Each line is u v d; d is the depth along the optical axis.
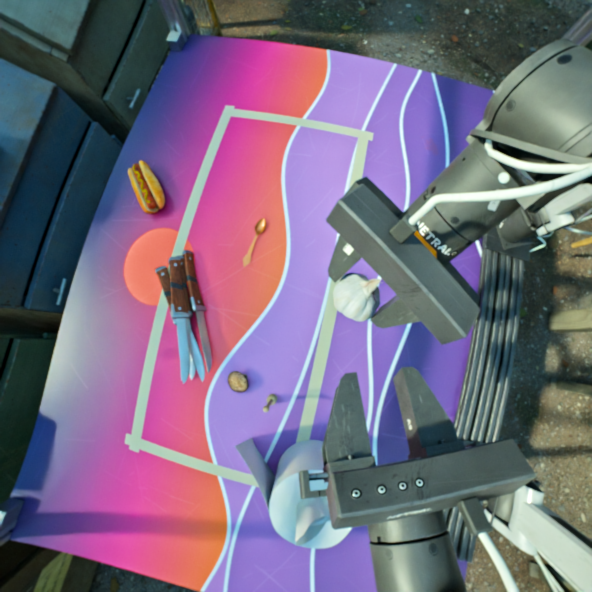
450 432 0.219
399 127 0.721
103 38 0.750
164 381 0.631
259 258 0.670
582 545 0.313
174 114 0.734
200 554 0.569
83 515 0.582
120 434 0.612
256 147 0.713
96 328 0.649
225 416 0.619
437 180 0.205
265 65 0.757
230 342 0.643
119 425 0.615
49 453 0.603
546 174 0.148
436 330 0.200
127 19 0.812
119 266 0.671
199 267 0.668
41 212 0.703
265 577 0.561
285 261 0.668
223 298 0.657
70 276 0.838
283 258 0.669
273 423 0.617
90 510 0.584
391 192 0.692
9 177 0.594
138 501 0.588
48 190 0.708
